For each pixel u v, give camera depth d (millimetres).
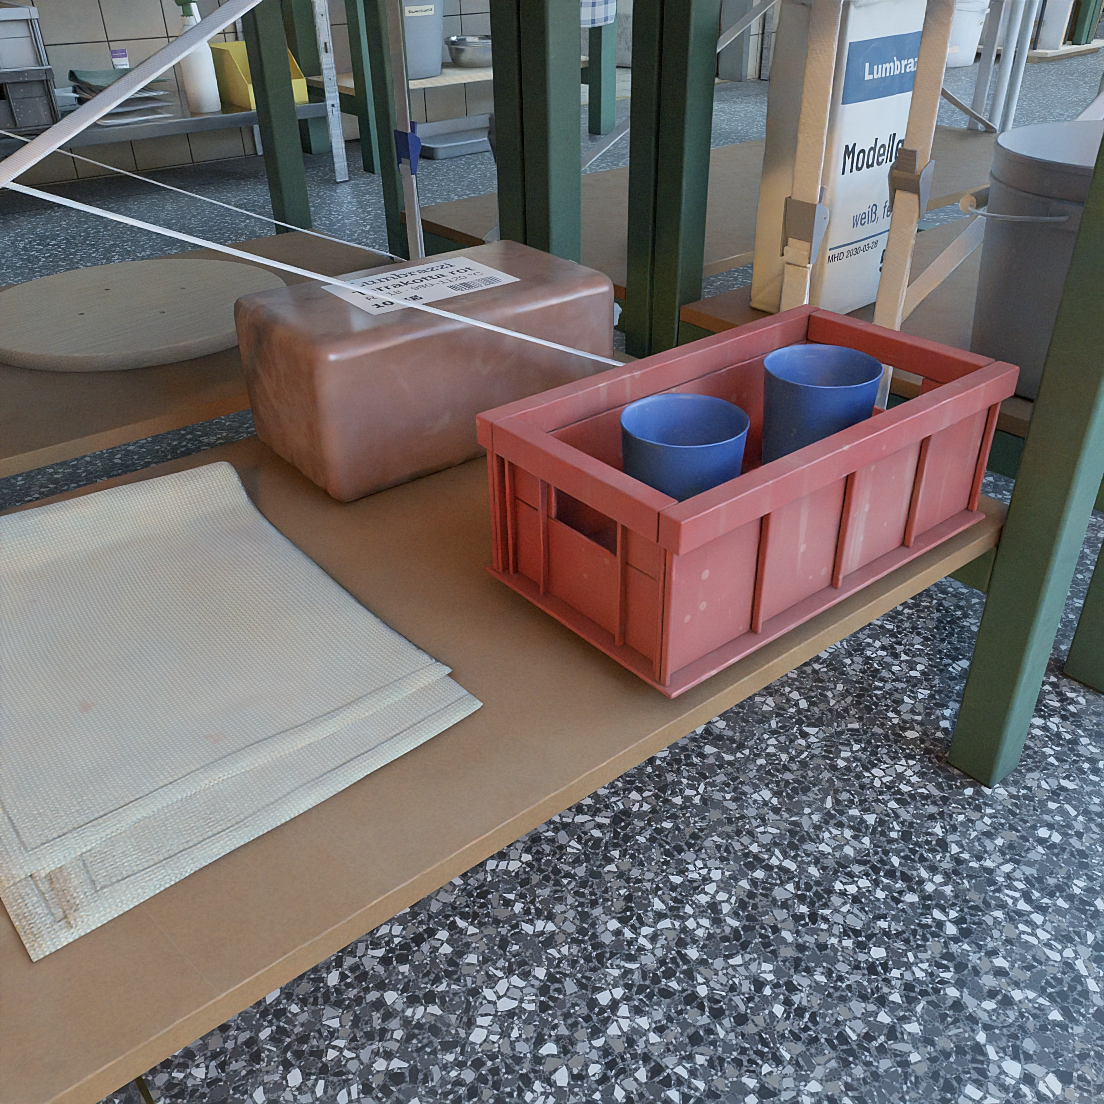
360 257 1320
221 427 1406
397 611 649
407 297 779
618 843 768
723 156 1812
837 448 563
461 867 488
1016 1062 622
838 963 680
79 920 450
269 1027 648
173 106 2528
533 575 646
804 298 831
